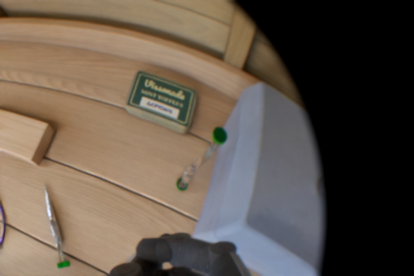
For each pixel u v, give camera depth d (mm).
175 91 356
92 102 440
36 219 458
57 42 468
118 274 149
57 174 452
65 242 435
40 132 432
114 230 408
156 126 395
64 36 436
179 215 370
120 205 408
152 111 370
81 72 454
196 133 367
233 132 259
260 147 180
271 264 196
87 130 439
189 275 143
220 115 349
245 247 209
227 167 257
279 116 168
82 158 438
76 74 457
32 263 452
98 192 423
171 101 359
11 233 473
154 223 385
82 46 448
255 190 182
